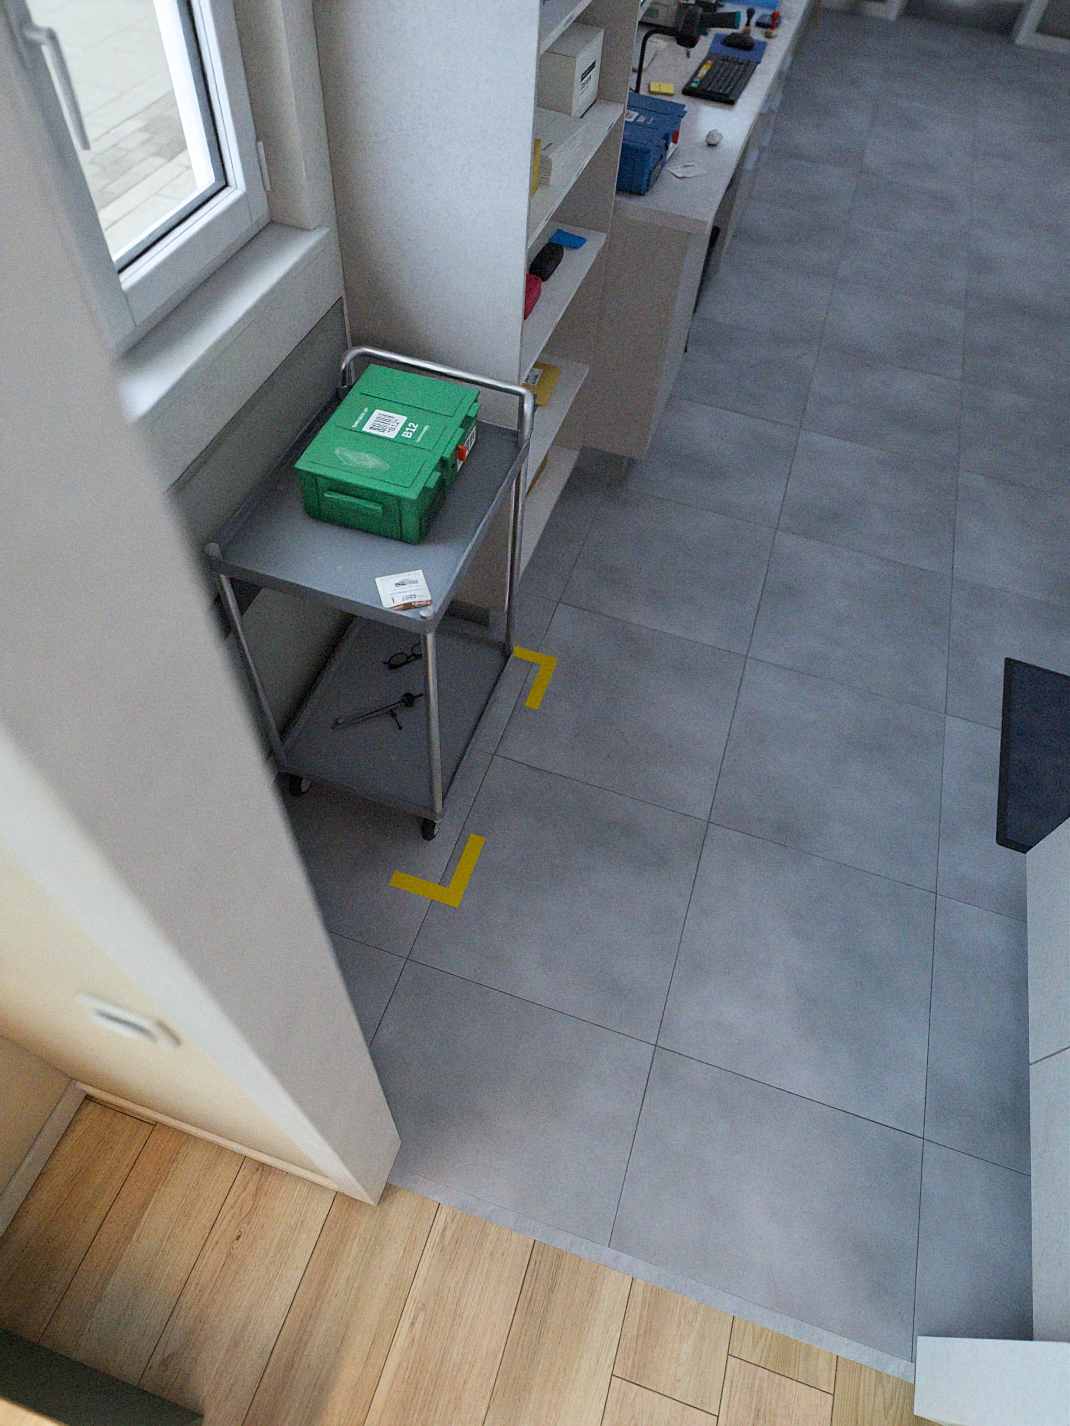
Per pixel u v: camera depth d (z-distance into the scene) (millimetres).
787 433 3263
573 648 2575
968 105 5335
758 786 2342
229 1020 633
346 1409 1525
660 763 2363
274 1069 776
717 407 3327
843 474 3145
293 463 1704
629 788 2309
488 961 2011
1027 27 5986
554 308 2121
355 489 1526
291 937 713
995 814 2346
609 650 2581
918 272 4059
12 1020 1214
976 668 2647
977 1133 1869
